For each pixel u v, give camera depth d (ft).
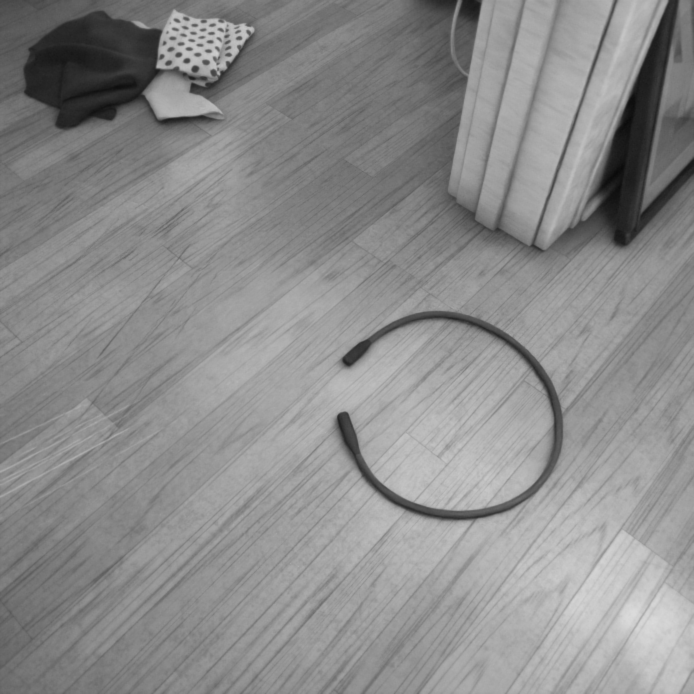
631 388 2.638
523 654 2.100
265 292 2.855
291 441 2.479
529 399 2.600
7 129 3.381
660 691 2.052
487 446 2.487
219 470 2.410
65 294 2.824
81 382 2.594
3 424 2.489
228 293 2.847
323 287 2.877
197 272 2.905
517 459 2.461
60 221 3.049
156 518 2.308
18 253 2.940
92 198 3.132
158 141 3.359
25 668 2.045
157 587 2.184
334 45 3.839
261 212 3.109
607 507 2.369
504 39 2.483
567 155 2.626
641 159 2.718
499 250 3.016
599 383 2.647
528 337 2.760
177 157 3.298
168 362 2.653
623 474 2.439
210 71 3.550
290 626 2.128
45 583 2.182
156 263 2.927
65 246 2.968
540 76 2.477
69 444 2.451
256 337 2.728
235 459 2.435
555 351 2.725
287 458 2.442
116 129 3.400
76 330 2.725
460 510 2.350
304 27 3.929
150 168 3.251
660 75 2.495
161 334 2.725
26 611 2.134
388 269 2.940
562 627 2.146
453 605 2.175
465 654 2.096
